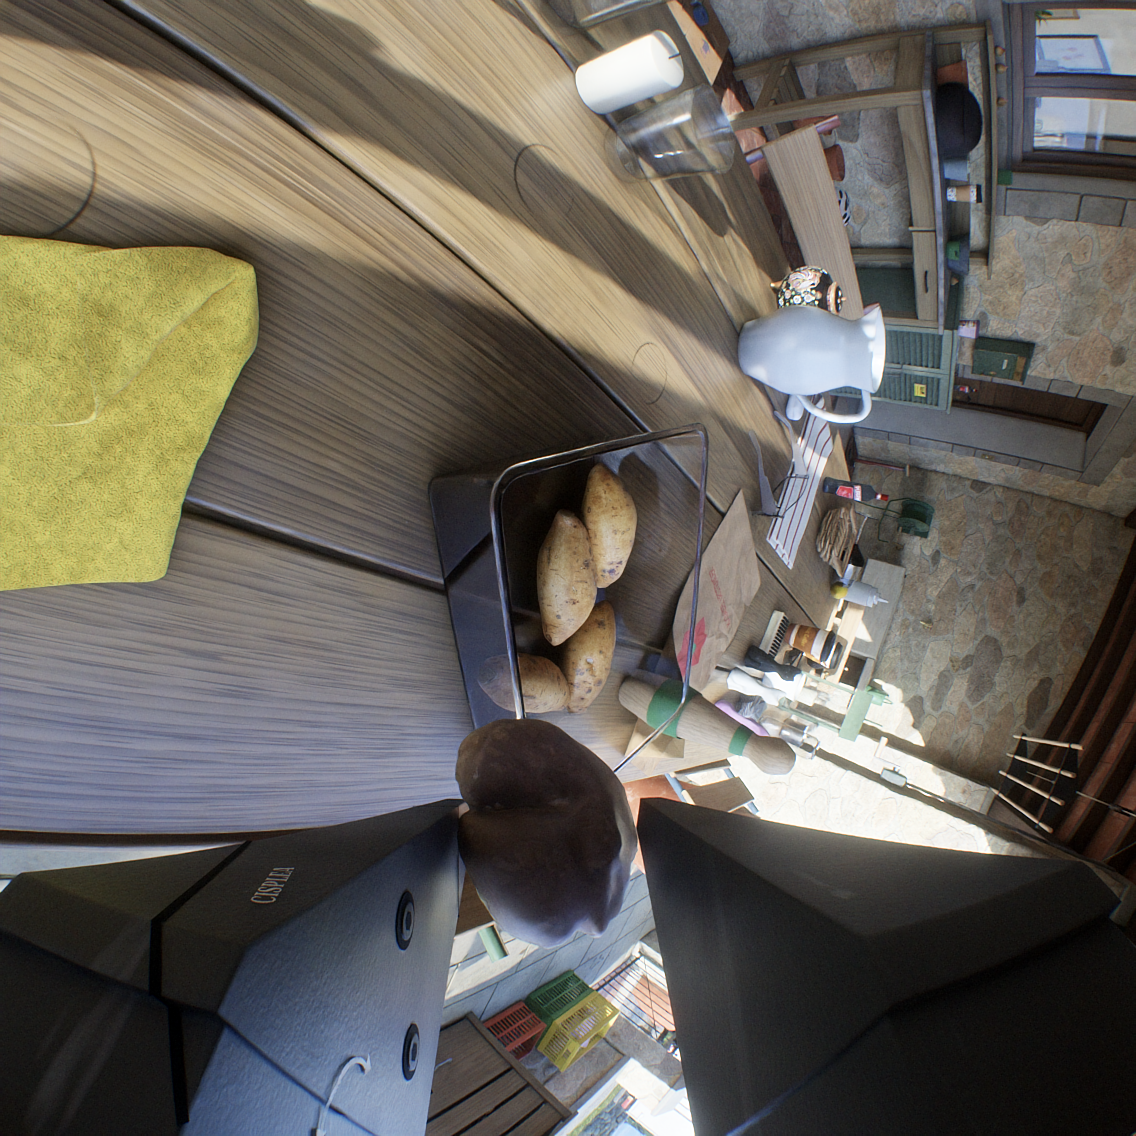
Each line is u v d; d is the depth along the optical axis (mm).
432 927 68
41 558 156
